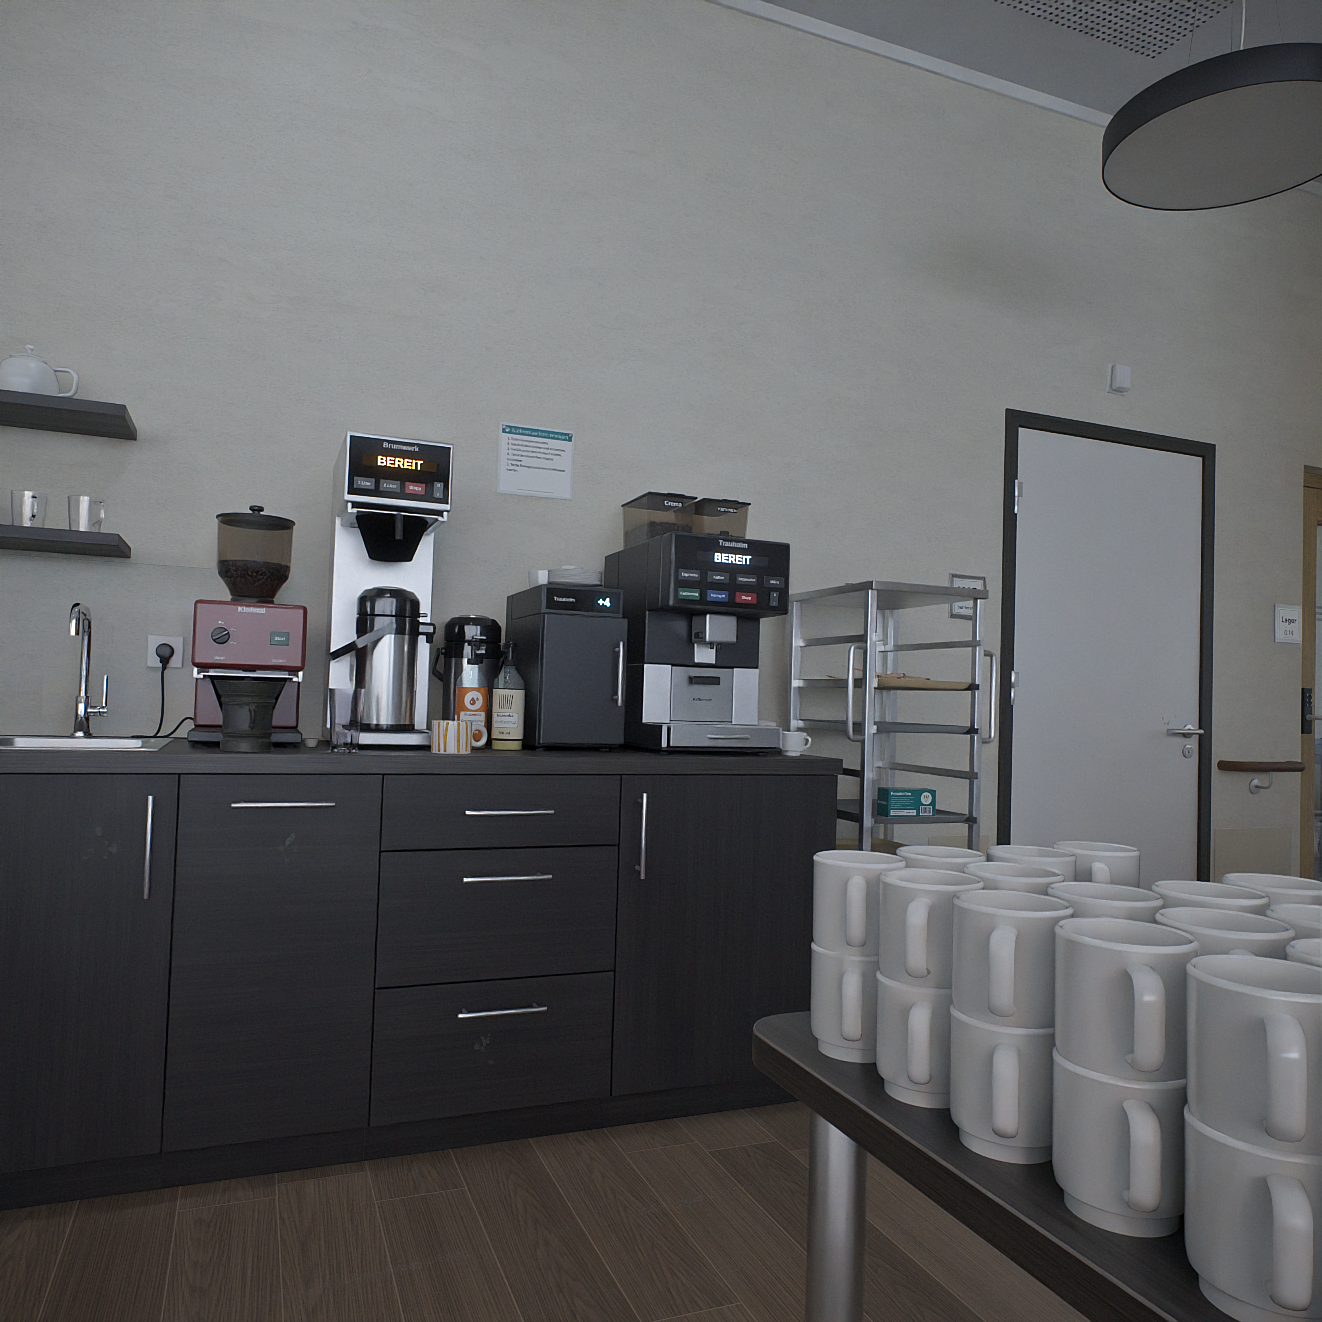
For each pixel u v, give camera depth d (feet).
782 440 10.687
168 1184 6.806
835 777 8.568
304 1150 7.134
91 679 8.219
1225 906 2.325
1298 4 10.443
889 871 2.585
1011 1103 2.023
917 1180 2.182
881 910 2.491
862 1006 2.659
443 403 9.344
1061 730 12.039
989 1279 6.026
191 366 8.547
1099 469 12.348
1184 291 12.952
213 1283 5.736
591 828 7.741
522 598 8.858
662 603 8.344
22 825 6.332
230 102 8.705
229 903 6.771
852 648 8.879
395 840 7.188
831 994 2.692
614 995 7.791
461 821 7.367
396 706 7.877
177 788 6.668
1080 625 12.183
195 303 8.569
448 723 7.473
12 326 8.061
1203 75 7.547
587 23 9.954
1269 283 13.550
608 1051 7.756
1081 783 12.139
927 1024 2.306
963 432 11.583
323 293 8.962
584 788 7.726
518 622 8.956
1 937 6.278
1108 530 12.383
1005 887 2.546
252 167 8.761
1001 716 11.657
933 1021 2.373
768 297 10.658
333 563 8.346
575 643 8.243
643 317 10.116
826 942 2.714
